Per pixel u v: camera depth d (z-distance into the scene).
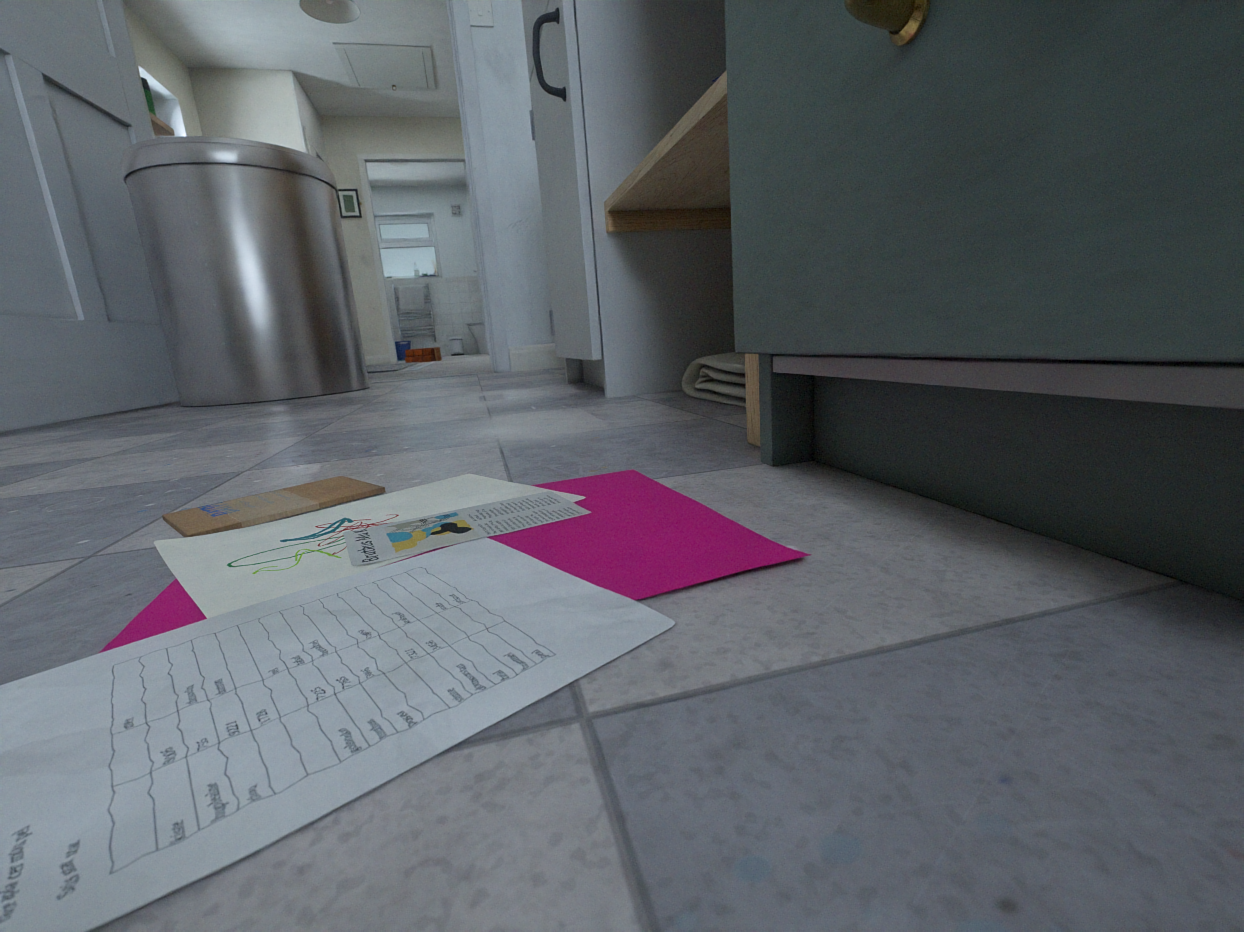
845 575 0.240
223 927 0.111
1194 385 0.175
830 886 0.109
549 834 0.125
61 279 1.396
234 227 1.484
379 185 8.098
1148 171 0.160
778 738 0.149
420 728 0.162
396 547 0.310
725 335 1.038
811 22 0.292
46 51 1.422
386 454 0.614
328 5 3.572
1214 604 0.197
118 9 1.740
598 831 0.125
